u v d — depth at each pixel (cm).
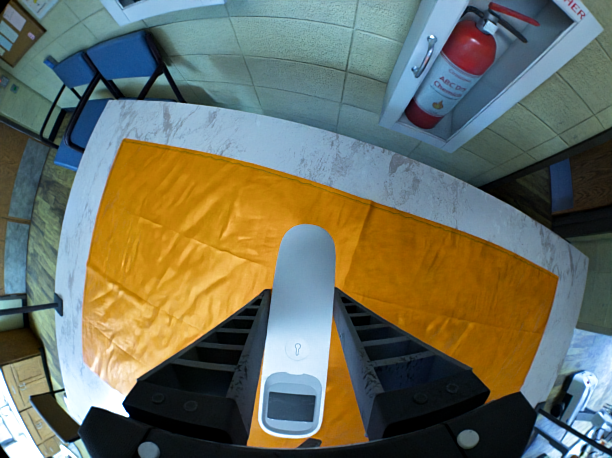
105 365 40.1
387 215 43.8
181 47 67.0
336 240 43.3
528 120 52.1
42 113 105.3
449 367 6.4
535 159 67.6
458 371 6.1
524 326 41.0
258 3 45.4
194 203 44.1
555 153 56.2
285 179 44.5
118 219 43.9
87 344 40.5
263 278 42.7
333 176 44.6
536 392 38.4
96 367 39.9
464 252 43.0
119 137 46.2
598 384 100.8
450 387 5.1
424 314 41.8
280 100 100.0
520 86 29.2
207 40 63.3
